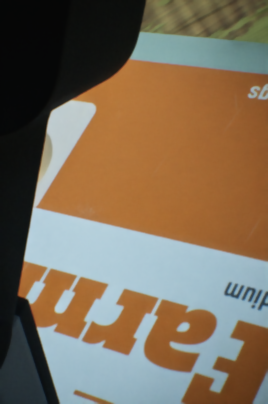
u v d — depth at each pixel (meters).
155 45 0.169
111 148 0.158
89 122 0.164
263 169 0.143
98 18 0.054
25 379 0.083
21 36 0.052
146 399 0.128
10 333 0.068
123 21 0.058
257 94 0.152
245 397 0.122
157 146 0.154
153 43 0.170
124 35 0.059
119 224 0.148
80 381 0.133
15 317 0.076
